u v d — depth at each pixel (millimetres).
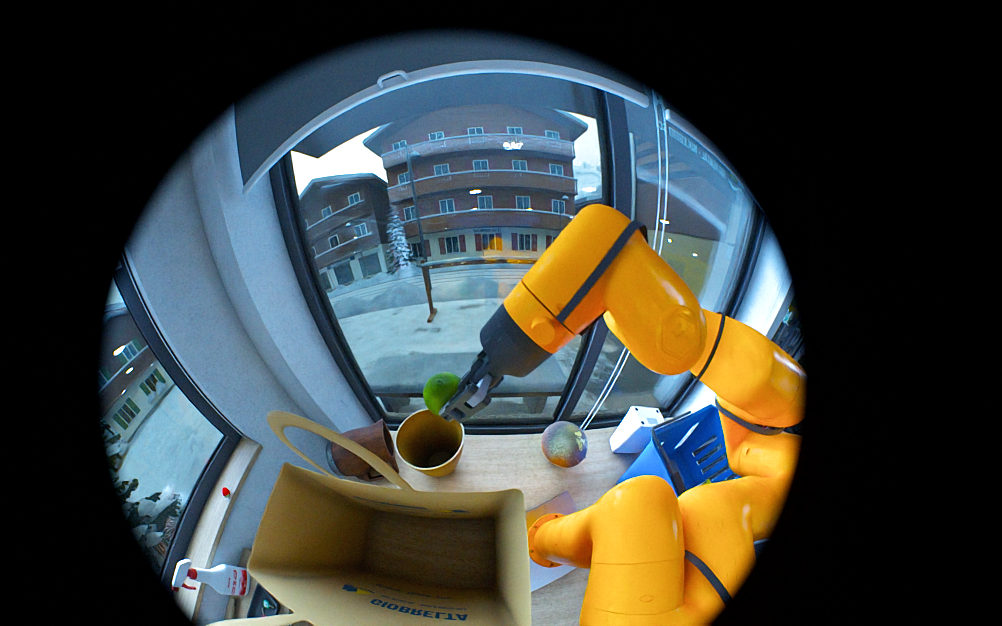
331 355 670
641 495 82
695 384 469
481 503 183
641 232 56
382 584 186
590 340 499
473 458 461
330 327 589
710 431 166
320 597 80
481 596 168
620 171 125
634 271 66
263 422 449
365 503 292
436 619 96
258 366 438
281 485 153
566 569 196
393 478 124
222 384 288
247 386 390
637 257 60
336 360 687
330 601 81
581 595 143
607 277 83
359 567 238
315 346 577
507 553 162
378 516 355
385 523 342
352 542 253
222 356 285
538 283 119
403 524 340
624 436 333
